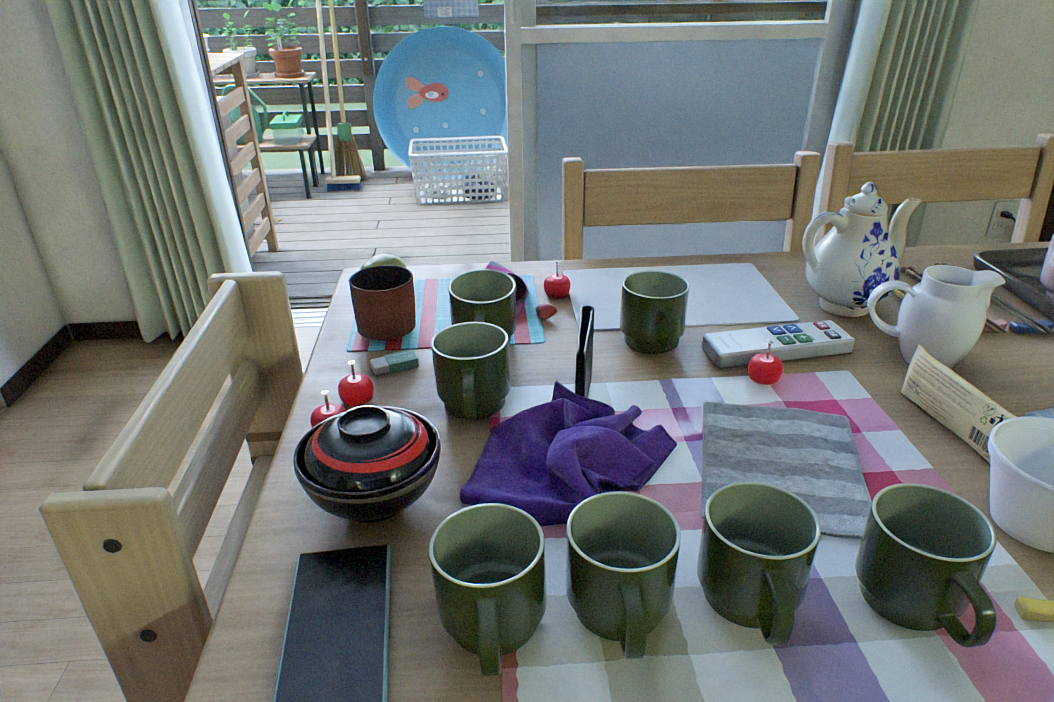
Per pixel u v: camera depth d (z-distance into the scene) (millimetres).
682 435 774
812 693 512
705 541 553
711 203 1274
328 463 618
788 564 516
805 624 564
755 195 1273
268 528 662
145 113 2105
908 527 599
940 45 2170
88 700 1343
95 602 615
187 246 2353
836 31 2257
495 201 3793
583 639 554
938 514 582
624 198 1260
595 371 892
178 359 756
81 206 2314
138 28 2006
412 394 851
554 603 584
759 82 2328
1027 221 1400
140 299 2374
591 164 2419
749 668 531
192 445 2010
